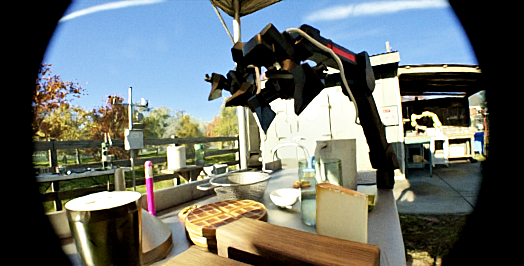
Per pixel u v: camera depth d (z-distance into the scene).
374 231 0.360
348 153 0.608
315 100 5.042
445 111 5.473
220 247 0.266
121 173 0.340
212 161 10.164
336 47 0.500
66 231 0.351
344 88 0.599
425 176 4.055
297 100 0.302
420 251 1.477
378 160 0.634
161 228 0.351
